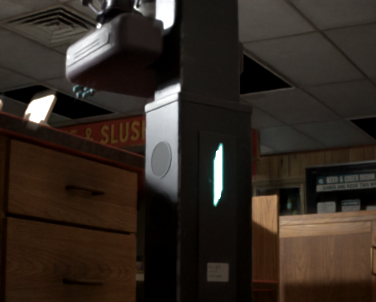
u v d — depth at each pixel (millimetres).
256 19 4720
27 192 1527
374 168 8249
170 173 1296
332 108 6886
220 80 1375
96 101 6758
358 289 3207
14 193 1492
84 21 5035
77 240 1659
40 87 6271
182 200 1271
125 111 7114
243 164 1357
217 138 1329
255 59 5480
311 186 8690
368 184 8267
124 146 7229
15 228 1485
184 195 1275
